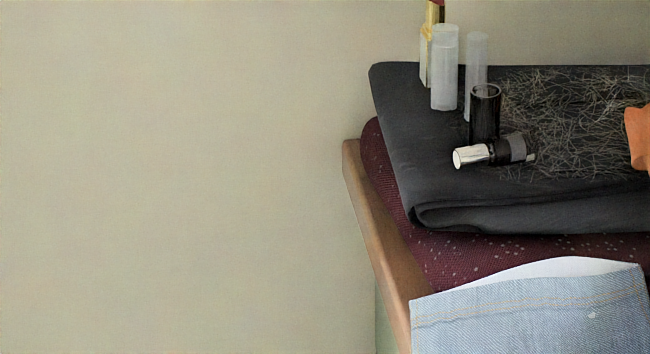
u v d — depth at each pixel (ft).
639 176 4.081
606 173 4.082
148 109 4.696
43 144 4.701
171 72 4.650
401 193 4.030
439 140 4.179
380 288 4.310
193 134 4.757
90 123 4.690
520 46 4.776
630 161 4.129
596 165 4.120
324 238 4.998
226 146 4.793
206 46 4.627
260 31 4.629
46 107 4.645
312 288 5.081
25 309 4.963
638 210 3.992
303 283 5.067
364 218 4.470
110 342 5.067
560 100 4.381
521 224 3.956
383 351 4.943
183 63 4.642
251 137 4.790
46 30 4.531
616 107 4.349
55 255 4.886
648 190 4.065
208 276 5.003
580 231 3.963
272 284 5.052
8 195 4.764
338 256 5.038
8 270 4.887
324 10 4.627
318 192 4.916
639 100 4.375
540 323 3.672
